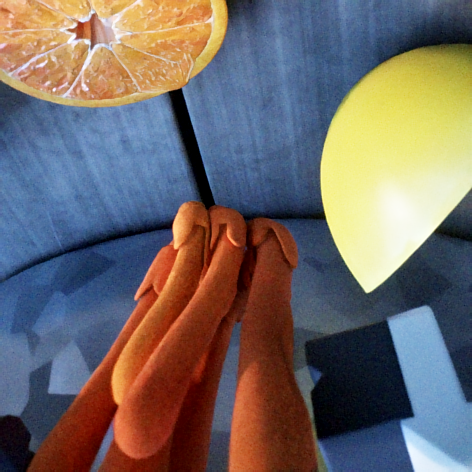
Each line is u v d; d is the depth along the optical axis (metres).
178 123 0.240
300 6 0.203
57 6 0.166
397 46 0.214
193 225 0.110
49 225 0.278
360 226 0.183
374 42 0.213
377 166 0.178
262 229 0.109
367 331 0.081
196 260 0.104
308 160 0.251
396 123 0.178
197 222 0.112
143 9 0.171
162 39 0.181
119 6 0.169
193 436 0.101
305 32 0.210
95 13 0.170
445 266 0.262
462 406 0.067
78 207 0.269
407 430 0.067
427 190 0.169
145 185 0.260
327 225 0.266
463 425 0.064
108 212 0.272
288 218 0.276
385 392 0.072
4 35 0.171
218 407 0.212
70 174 0.255
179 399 0.077
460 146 0.167
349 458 0.070
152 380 0.076
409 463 0.070
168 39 0.181
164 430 0.073
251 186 0.261
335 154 0.193
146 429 0.071
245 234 0.109
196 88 0.226
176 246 0.107
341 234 0.193
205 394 0.107
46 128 0.238
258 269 0.101
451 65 0.181
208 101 0.230
